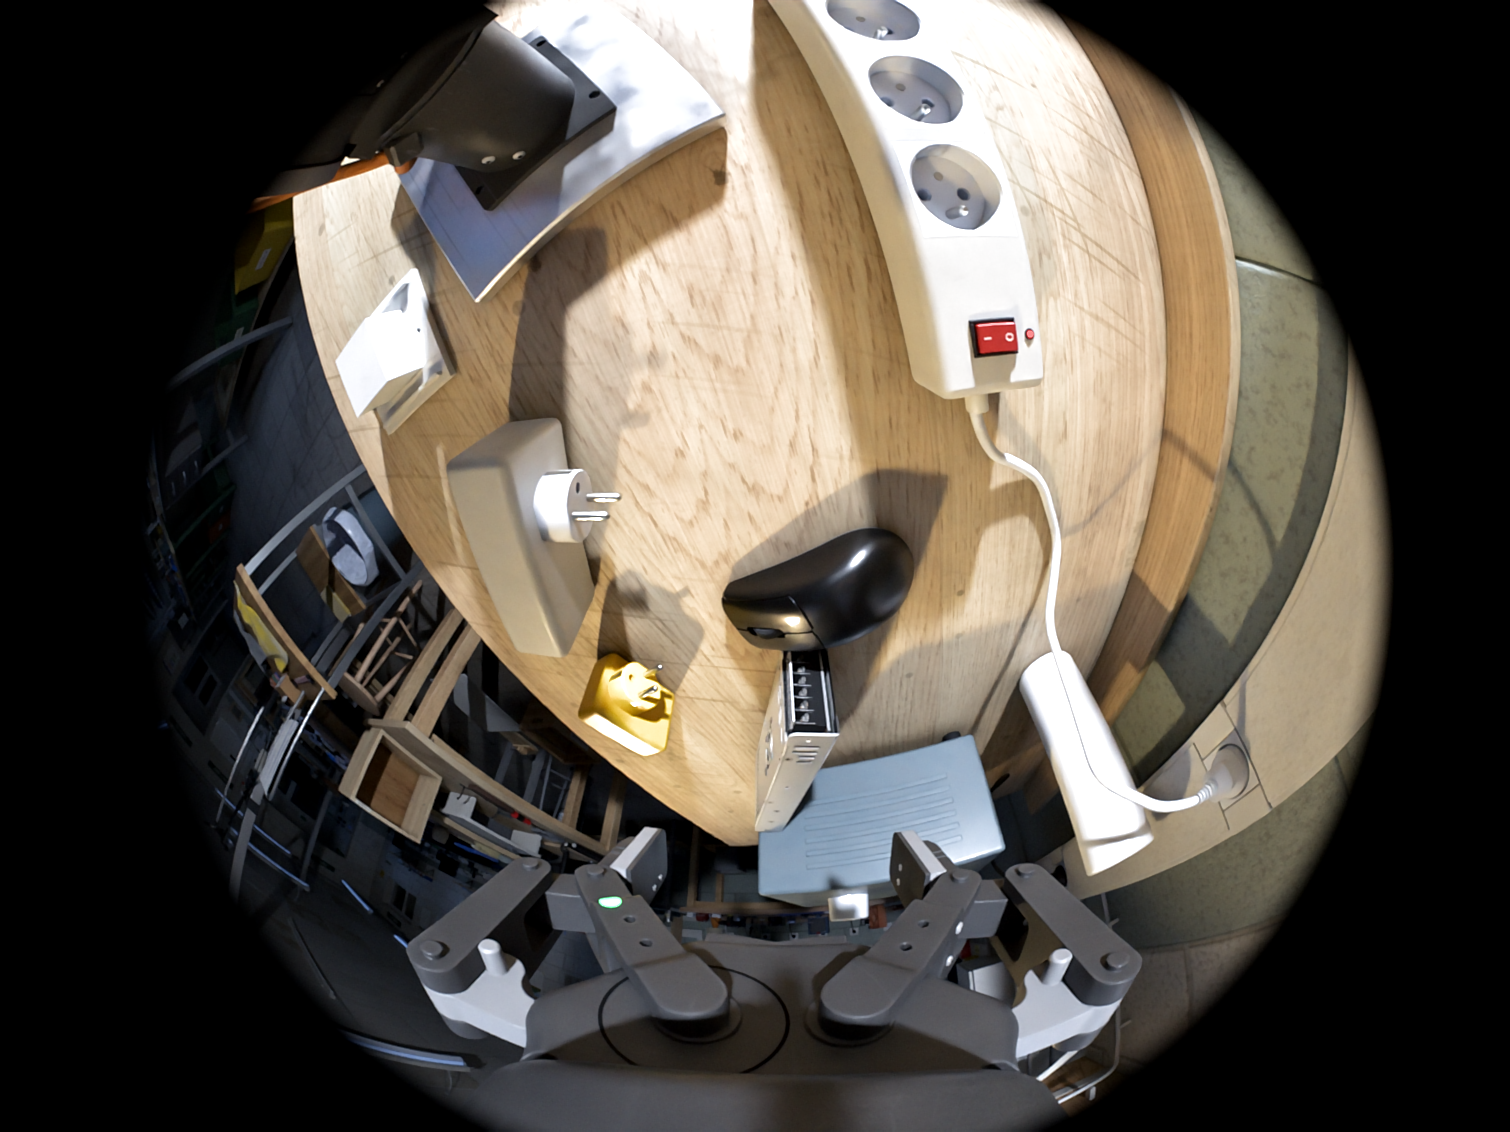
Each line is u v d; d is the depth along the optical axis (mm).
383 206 76
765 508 220
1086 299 132
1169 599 197
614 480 208
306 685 586
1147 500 205
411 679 1141
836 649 290
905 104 70
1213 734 115
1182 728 186
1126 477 196
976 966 570
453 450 189
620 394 179
